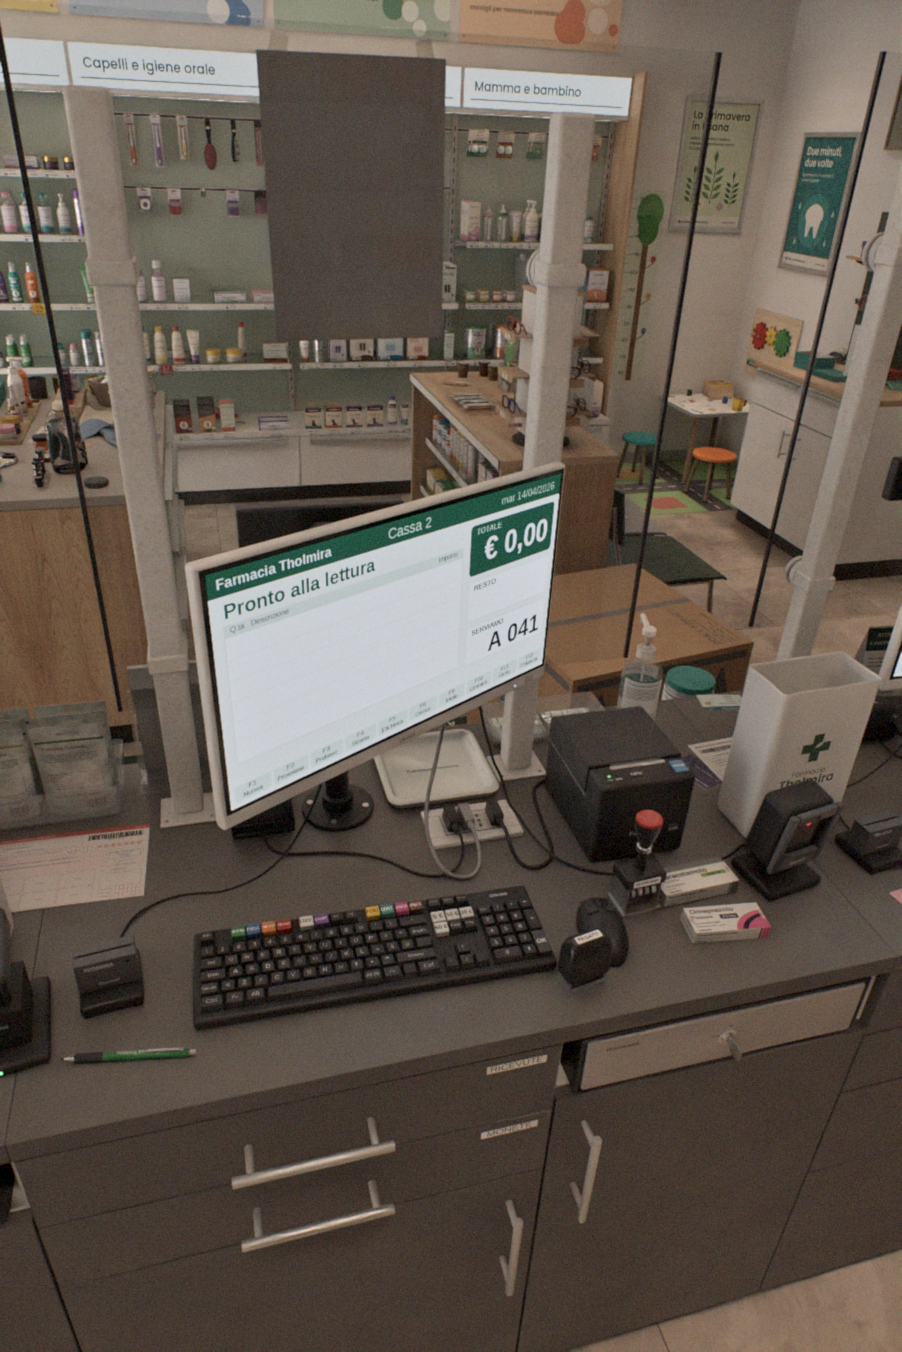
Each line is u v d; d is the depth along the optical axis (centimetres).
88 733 128.9
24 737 130.0
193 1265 109.5
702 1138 126.6
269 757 100.9
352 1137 104.9
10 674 281.1
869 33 453.1
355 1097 101.3
